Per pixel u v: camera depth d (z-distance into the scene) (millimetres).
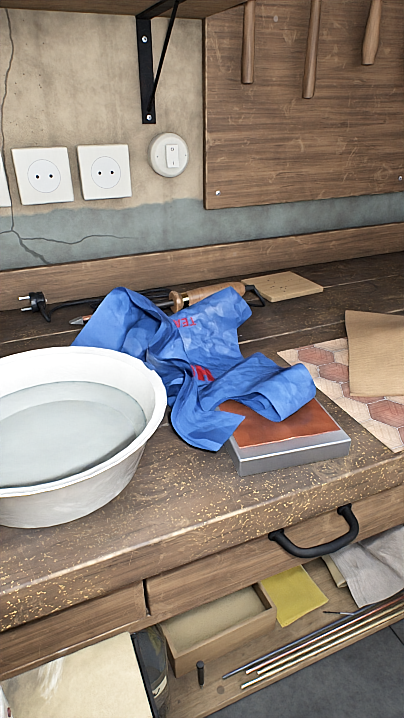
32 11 658
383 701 1024
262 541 520
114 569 377
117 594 470
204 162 842
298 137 884
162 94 773
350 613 947
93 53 709
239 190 886
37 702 331
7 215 765
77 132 750
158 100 775
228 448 469
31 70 689
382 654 1112
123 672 348
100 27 698
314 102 864
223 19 742
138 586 477
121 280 869
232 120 820
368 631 926
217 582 523
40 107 714
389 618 943
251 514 415
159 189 843
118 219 839
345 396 561
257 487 433
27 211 774
